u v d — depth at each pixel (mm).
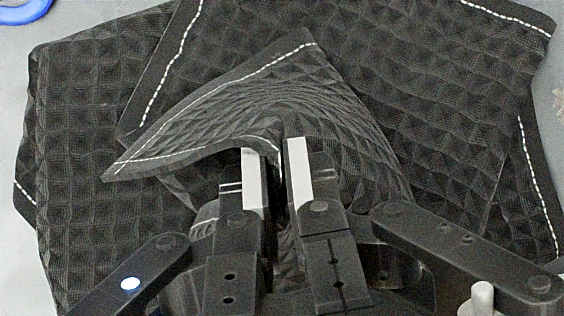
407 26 439
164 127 388
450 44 440
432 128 432
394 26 437
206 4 426
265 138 328
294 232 305
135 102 421
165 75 423
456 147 428
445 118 432
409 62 439
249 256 272
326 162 324
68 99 415
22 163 427
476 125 429
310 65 426
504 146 427
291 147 325
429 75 438
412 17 439
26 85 435
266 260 280
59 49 414
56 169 419
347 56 436
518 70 427
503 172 439
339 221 288
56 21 436
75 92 416
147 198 424
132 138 406
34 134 426
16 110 434
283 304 264
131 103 420
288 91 386
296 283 391
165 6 428
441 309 278
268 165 325
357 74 437
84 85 416
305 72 423
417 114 434
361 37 436
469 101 432
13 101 434
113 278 280
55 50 413
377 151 378
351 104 407
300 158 319
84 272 418
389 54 438
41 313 434
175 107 402
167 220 423
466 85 434
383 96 437
